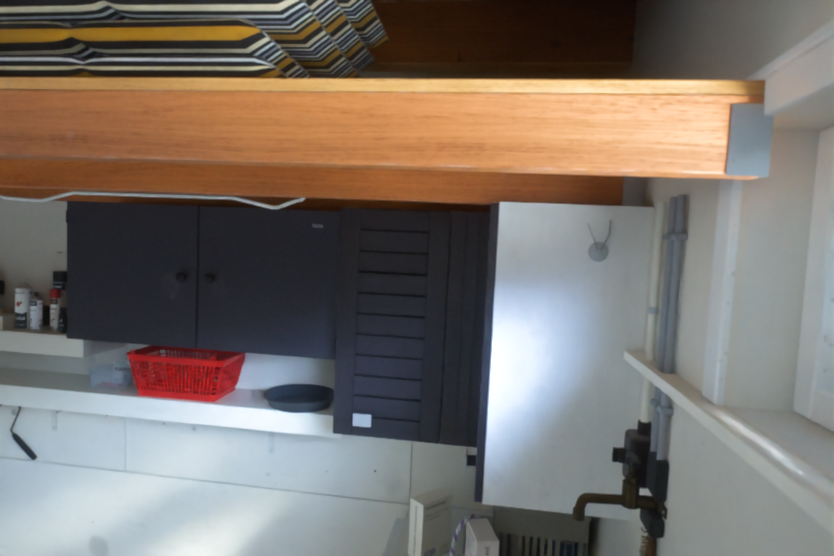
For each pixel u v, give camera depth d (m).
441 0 1.503
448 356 1.606
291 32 0.874
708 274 0.853
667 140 0.698
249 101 0.775
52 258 2.166
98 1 0.833
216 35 0.801
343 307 1.643
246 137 0.779
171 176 1.408
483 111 0.729
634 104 0.701
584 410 1.215
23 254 2.184
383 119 0.749
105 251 1.801
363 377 1.648
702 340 0.862
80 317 1.829
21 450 2.241
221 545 2.136
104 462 2.188
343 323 1.646
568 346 1.211
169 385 2.060
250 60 0.799
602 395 1.207
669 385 0.887
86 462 2.200
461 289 1.588
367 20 1.097
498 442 1.247
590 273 1.195
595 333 1.201
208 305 1.760
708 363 0.804
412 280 1.608
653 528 0.988
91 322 1.824
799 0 0.633
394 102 0.745
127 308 1.802
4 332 1.966
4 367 2.223
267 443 2.082
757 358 0.764
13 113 0.830
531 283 1.215
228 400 1.919
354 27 1.109
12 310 2.108
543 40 1.475
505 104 0.724
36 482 2.240
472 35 1.501
